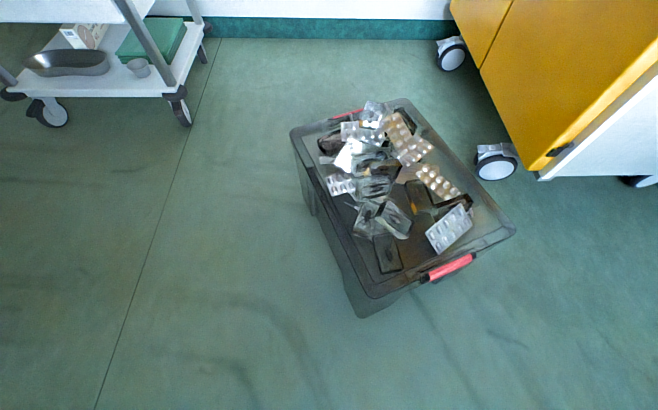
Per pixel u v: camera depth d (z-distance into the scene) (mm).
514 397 636
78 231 811
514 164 864
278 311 716
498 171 899
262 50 1312
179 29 1041
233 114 1084
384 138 600
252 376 641
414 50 1354
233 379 637
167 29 1011
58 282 735
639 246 846
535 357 680
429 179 575
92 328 681
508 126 801
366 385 639
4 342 660
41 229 810
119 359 650
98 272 752
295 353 668
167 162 952
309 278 762
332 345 679
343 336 690
